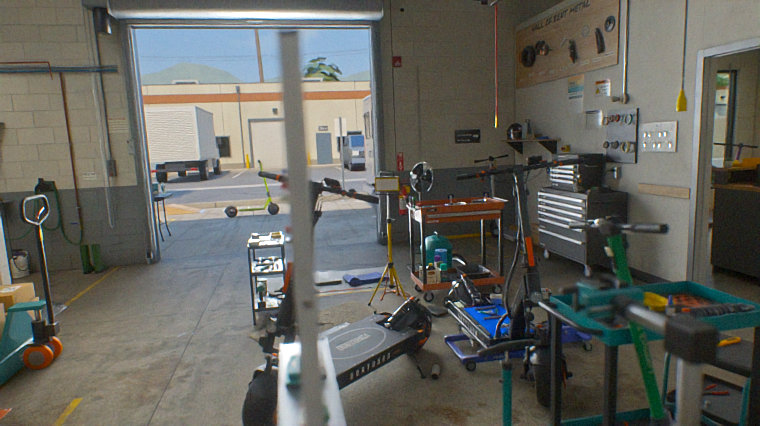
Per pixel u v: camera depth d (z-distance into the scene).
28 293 3.647
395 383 2.933
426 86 6.775
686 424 0.990
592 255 4.804
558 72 5.873
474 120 6.981
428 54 6.720
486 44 6.866
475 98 6.940
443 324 3.832
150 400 2.855
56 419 2.693
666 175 4.326
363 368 2.697
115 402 2.849
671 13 4.147
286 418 1.129
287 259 6.237
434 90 6.805
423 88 6.770
